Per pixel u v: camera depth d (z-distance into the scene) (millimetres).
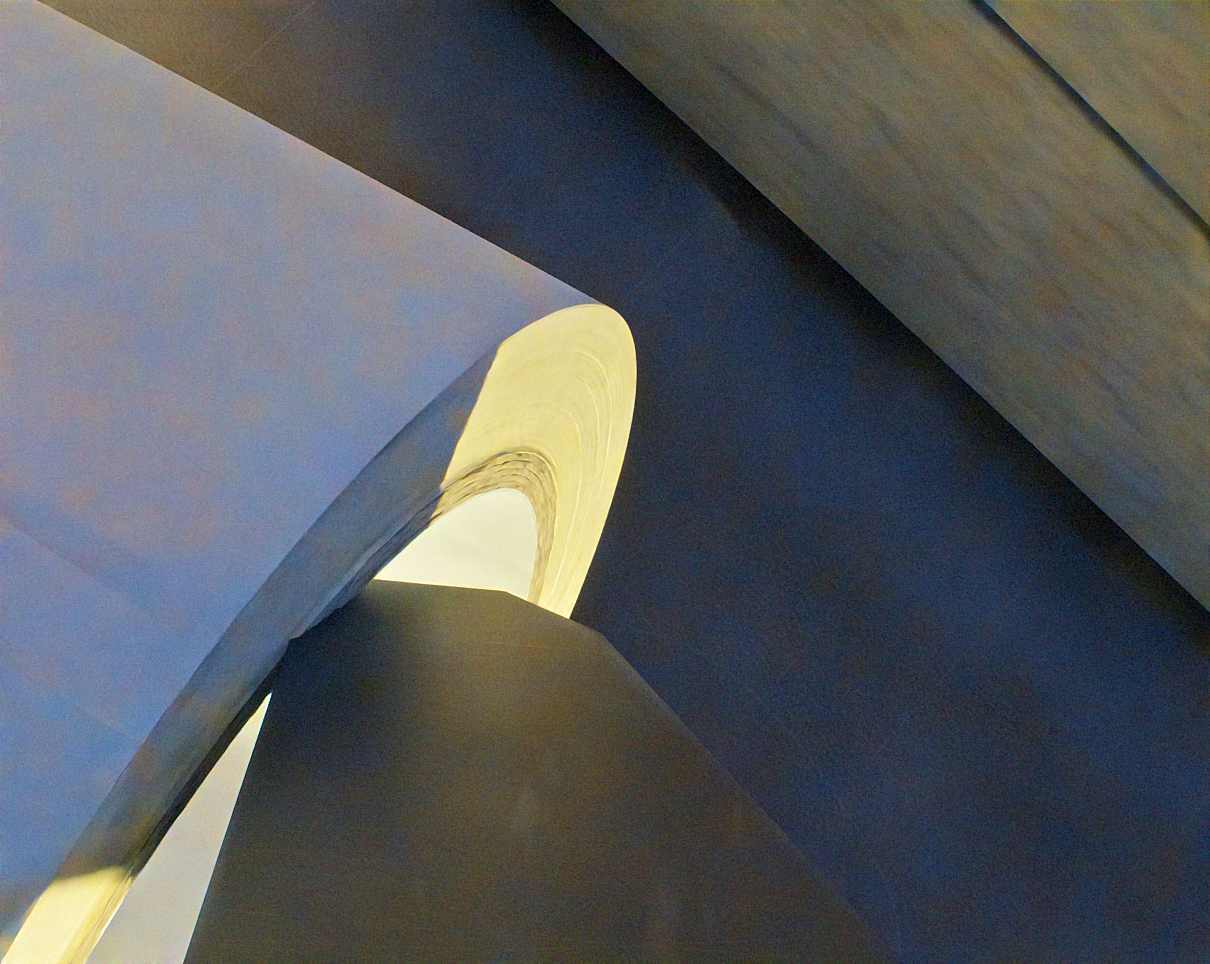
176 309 127
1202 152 398
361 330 130
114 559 117
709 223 464
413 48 441
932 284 460
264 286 130
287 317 129
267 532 119
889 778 458
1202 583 491
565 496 168
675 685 440
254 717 188
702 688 443
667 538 445
